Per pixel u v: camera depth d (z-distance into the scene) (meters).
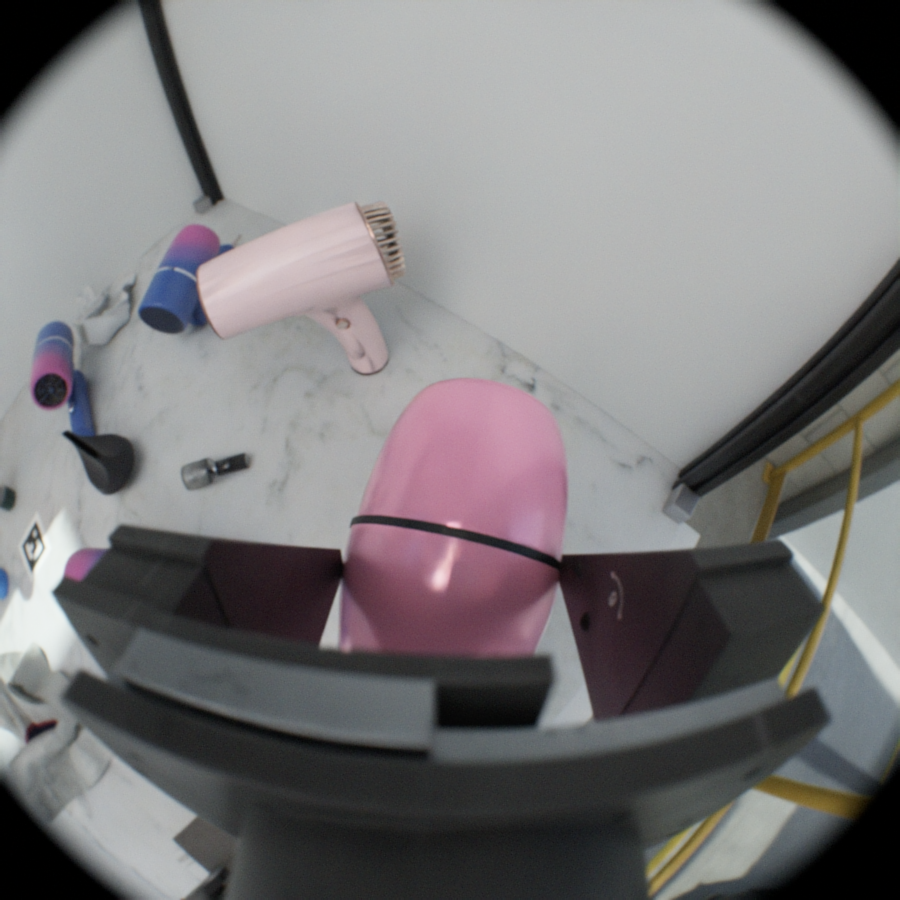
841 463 0.998
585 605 0.116
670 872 0.379
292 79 0.302
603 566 0.104
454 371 0.469
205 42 0.279
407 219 0.412
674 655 0.061
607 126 0.200
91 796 0.231
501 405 0.155
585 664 0.108
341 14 0.203
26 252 0.353
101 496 0.403
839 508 1.012
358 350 0.420
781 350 0.231
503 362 0.475
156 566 0.058
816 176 0.122
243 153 0.478
